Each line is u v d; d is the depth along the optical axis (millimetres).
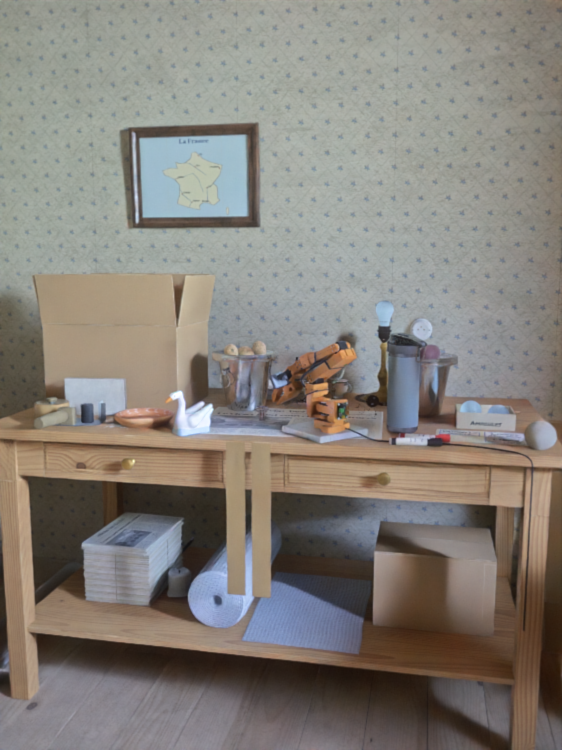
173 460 1861
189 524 2677
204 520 2662
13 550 1988
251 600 2068
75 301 2096
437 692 2097
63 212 2594
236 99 2415
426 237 2360
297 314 2481
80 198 2574
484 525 2461
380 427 1924
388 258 2394
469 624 1986
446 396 2395
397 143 2335
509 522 2332
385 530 2169
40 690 2102
